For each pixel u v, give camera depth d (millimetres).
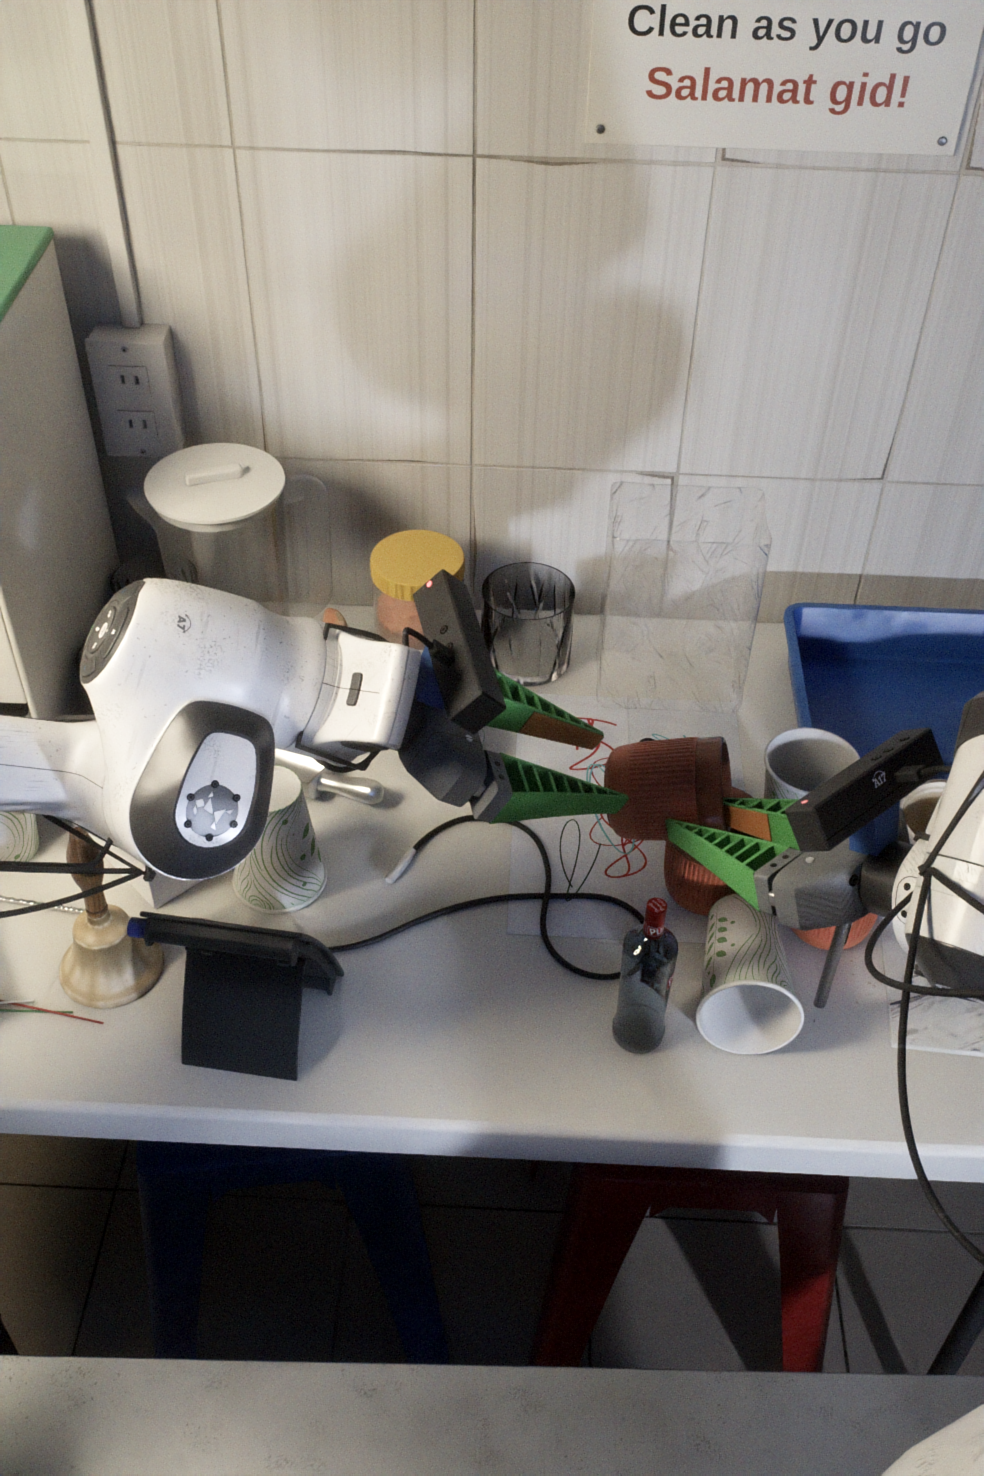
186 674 846
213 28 1116
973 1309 1403
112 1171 1818
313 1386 1025
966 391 1304
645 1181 1320
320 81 1140
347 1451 994
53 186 1210
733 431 1344
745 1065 1083
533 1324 1684
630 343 1286
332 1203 1791
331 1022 1105
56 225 1234
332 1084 1065
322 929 1171
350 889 1202
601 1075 1075
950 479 1370
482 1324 1683
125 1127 1061
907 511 1397
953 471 1363
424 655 944
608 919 1183
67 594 1266
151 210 1221
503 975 1140
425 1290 1507
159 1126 1057
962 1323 1430
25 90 1156
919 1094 1068
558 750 1327
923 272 1228
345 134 1169
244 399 1344
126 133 1176
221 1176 1333
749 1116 1052
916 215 1193
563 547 1446
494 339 1290
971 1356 1666
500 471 1387
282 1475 982
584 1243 1387
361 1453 993
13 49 1134
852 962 1156
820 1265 1393
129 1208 1781
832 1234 1359
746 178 1179
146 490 1233
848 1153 1039
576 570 1465
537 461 1377
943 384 1300
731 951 1080
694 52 1109
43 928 1167
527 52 1118
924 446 1346
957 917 740
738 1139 1039
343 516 1432
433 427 1356
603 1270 1415
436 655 901
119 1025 1100
